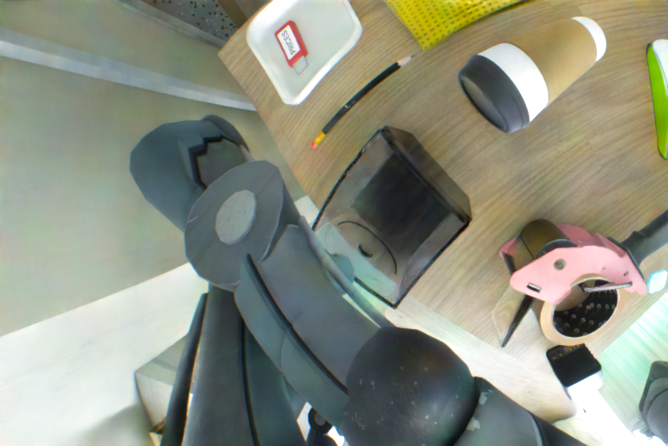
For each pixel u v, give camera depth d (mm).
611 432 3262
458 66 114
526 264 175
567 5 125
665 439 204
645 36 178
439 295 188
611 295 264
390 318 846
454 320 208
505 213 197
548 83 119
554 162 202
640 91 211
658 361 400
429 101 116
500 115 115
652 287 367
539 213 217
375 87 79
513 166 182
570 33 109
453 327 1095
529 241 188
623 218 280
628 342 1501
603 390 1338
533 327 274
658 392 283
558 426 1930
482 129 152
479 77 92
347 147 86
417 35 74
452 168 152
